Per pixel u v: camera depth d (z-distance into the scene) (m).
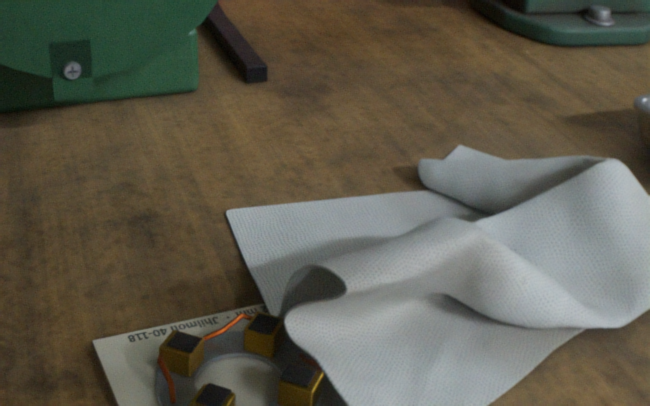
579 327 0.329
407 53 0.607
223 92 0.567
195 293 0.384
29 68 0.472
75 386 0.341
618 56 0.588
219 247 0.413
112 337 0.358
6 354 0.362
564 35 0.599
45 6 0.454
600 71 0.564
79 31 0.463
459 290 0.333
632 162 0.448
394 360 0.331
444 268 0.315
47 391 0.340
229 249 0.411
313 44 0.632
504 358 0.323
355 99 0.543
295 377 0.306
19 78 0.553
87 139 0.524
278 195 0.448
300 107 0.538
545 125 0.495
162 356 0.329
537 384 0.311
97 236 0.431
